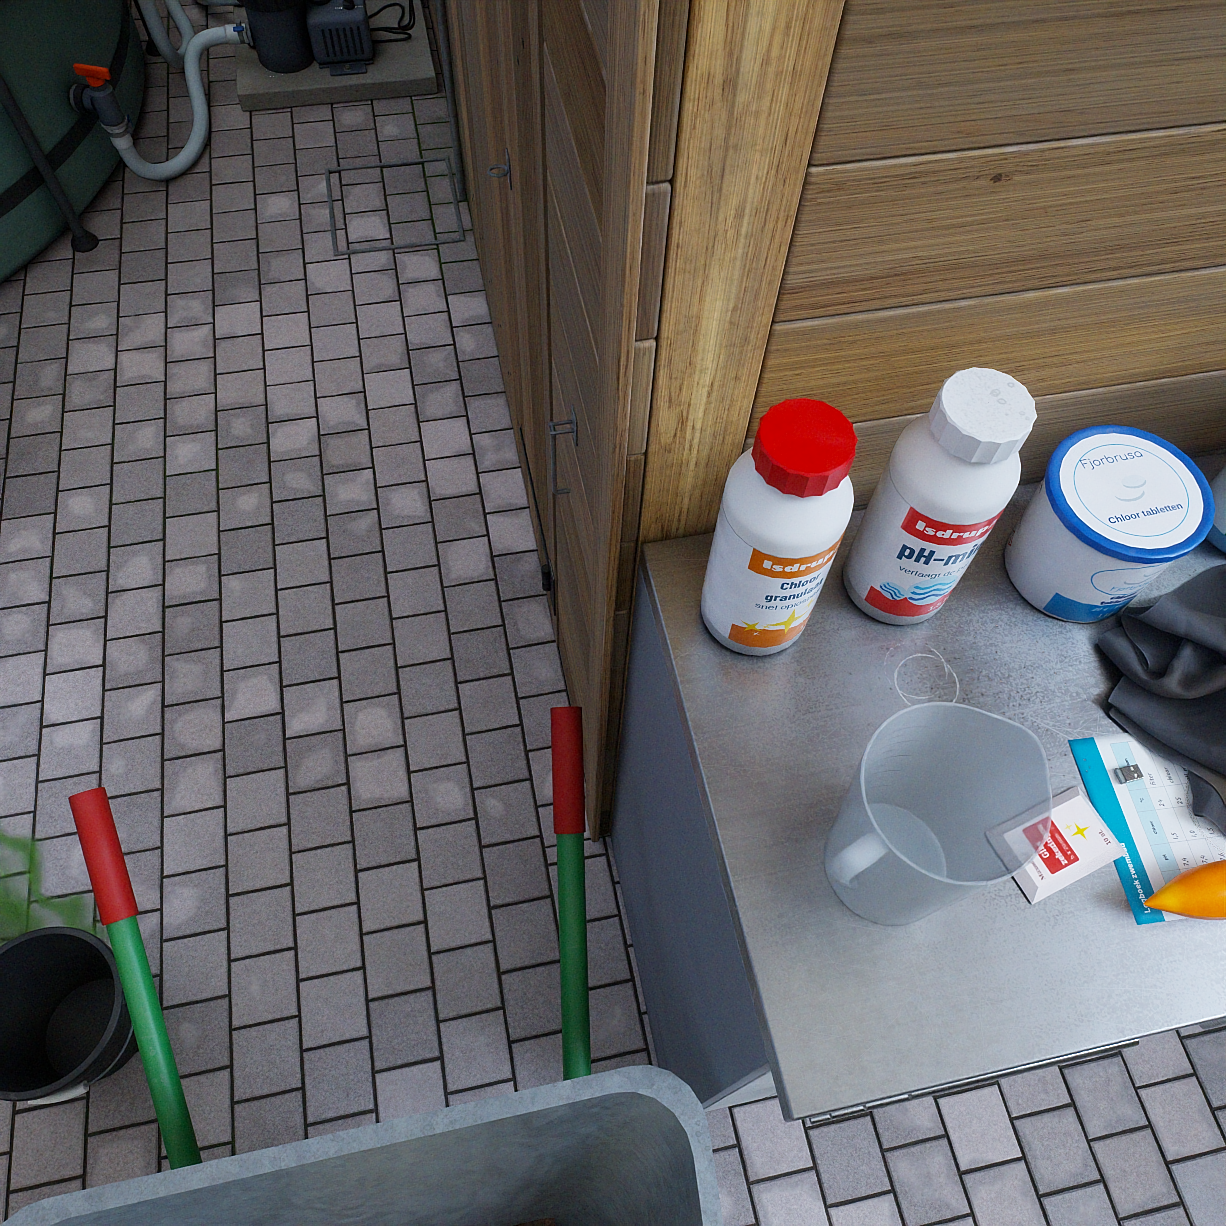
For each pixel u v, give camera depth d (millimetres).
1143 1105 1505
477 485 2010
